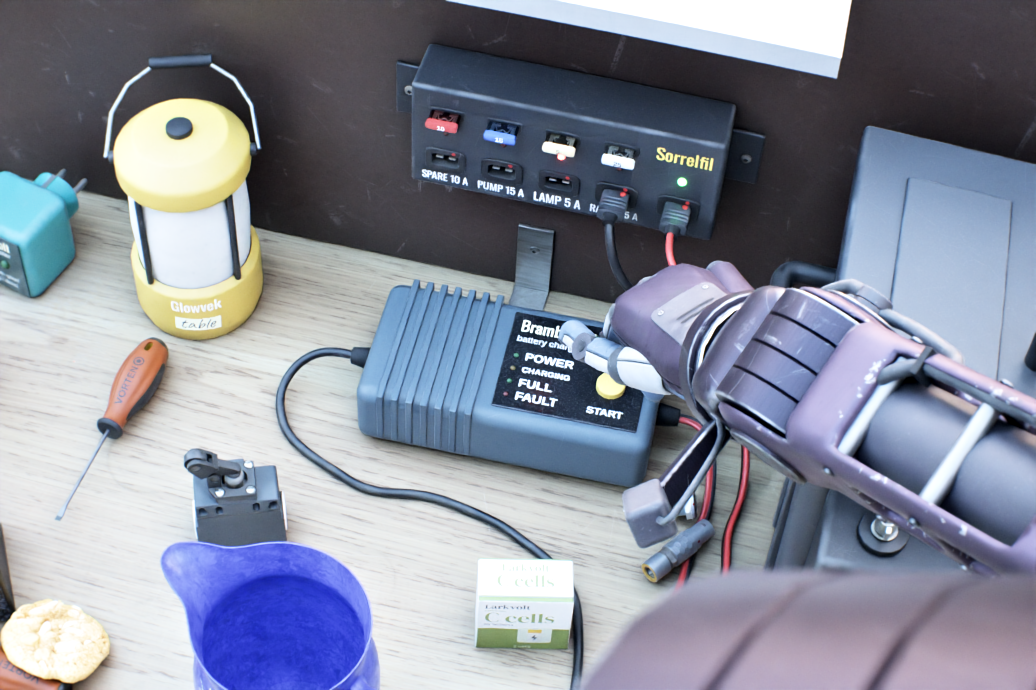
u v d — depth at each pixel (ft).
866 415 2.033
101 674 3.179
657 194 3.363
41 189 3.708
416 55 3.420
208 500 3.244
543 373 3.476
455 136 3.378
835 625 0.610
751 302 2.318
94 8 3.529
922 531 2.044
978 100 3.157
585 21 2.870
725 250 3.621
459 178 3.463
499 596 3.135
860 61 3.161
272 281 3.833
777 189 3.455
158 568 3.338
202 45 3.538
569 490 3.507
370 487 3.465
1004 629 0.570
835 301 2.147
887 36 3.102
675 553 3.351
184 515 3.422
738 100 3.306
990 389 1.910
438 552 3.397
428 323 3.552
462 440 3.474
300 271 3.855
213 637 3.023
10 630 3.123
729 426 2.331
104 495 3.442
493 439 3.450
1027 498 1.827
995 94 3.136
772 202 3.485
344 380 3.663
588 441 3.397
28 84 3.751
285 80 3.558
